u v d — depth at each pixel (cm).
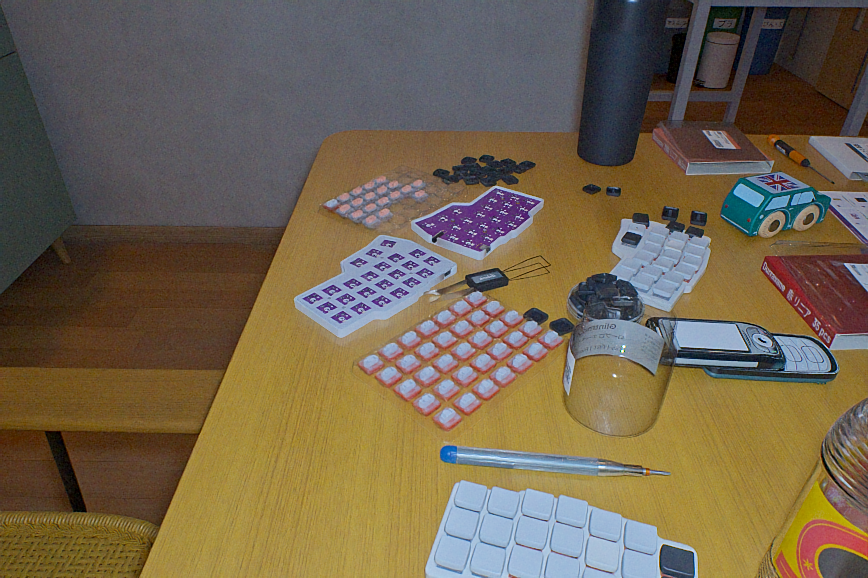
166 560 34.3
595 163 79.0
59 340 162.4
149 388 60.1
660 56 363.9
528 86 174.4
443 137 86.6
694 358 45.6
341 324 50.3
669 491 38.3
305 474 39.2
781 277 55.7
